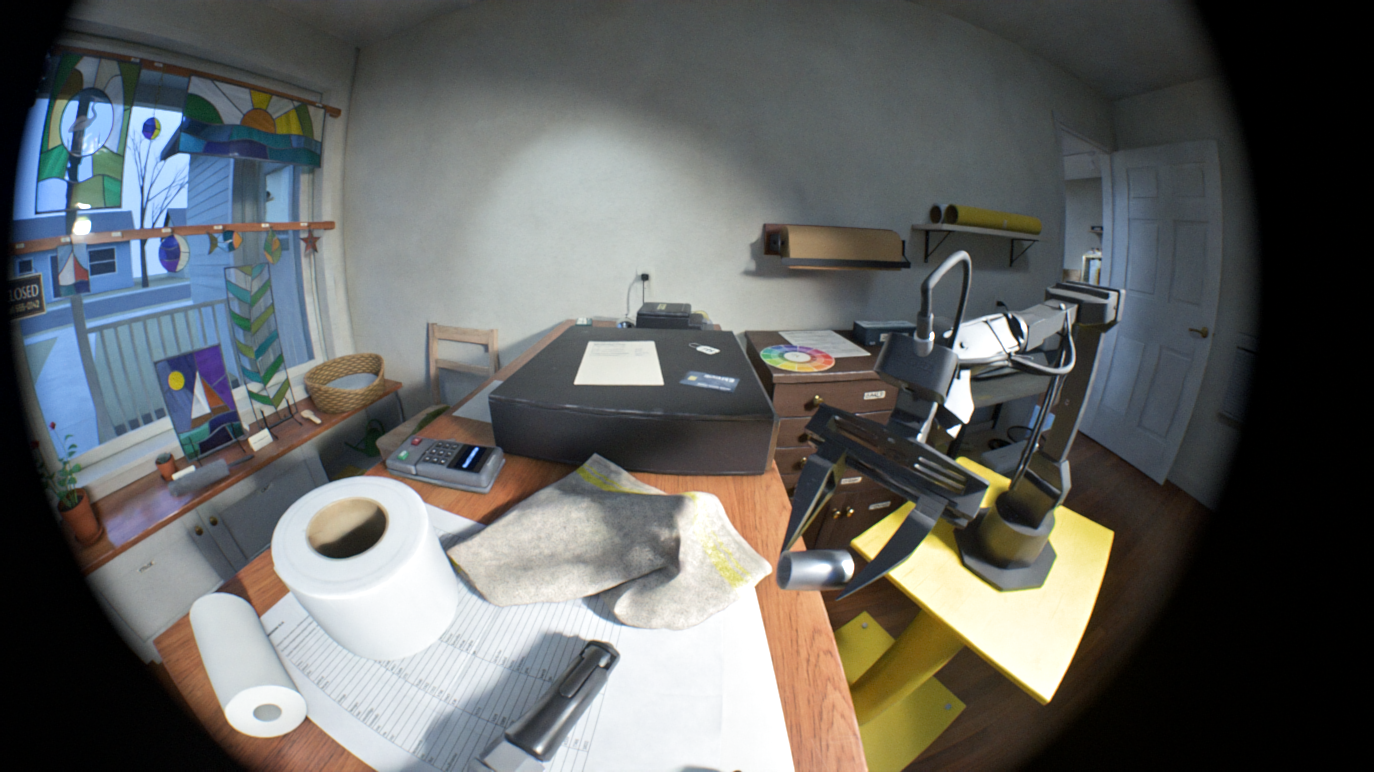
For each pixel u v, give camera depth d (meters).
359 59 1.358
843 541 0.900
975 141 1.026
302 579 0.112
